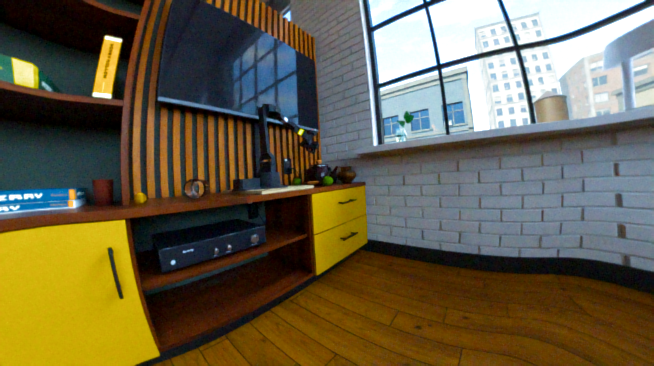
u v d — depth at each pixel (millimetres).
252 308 699
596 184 589
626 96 491
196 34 849
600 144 578
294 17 1981
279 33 1386
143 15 505
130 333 362
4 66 300
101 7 398
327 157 1719
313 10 1790
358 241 1325
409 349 541
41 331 260
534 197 800
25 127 427
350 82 1539
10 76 303
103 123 589
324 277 1102
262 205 1243
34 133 437
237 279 921
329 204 1088
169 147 847
